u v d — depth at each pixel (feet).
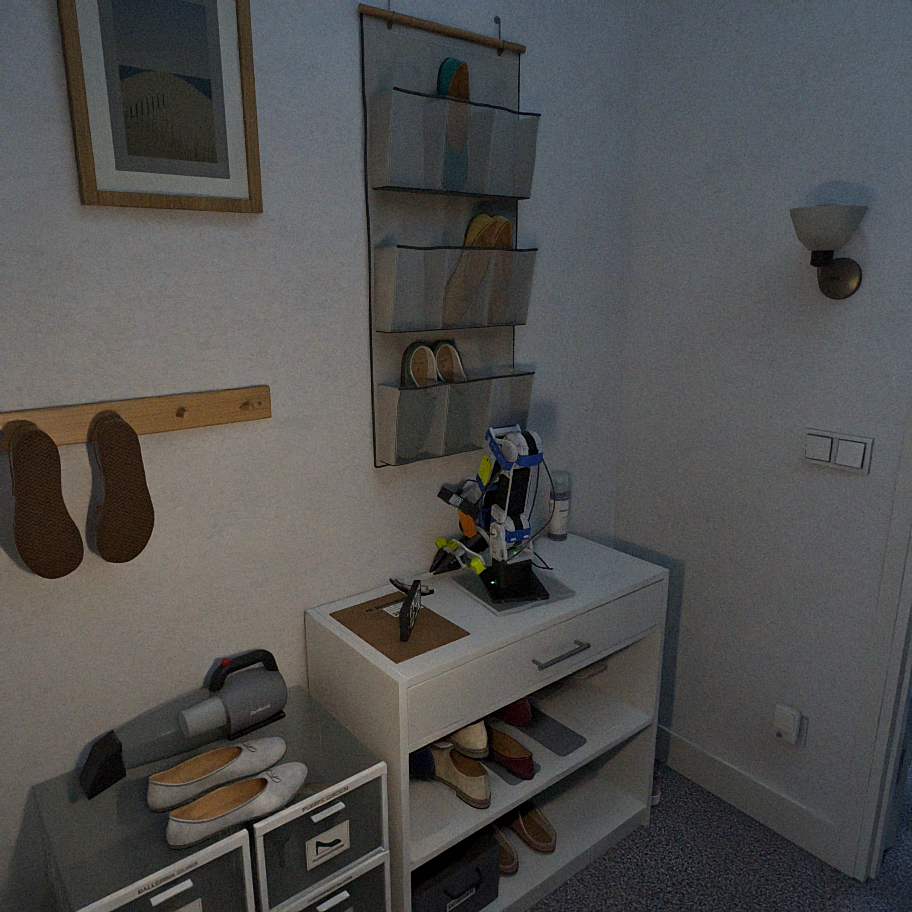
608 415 6.863
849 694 5.642
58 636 4.143
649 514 6.886
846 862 5.842
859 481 5.332
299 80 4.387
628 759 6.396
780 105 5.351
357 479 5.218
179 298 4.197
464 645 4.622
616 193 6.334
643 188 6.376
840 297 5.194
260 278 4.476
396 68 4.739
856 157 5.008
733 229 5.787
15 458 3.571
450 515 5.850
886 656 5.343
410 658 4.462
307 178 4.540
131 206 3.881
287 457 4.832
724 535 6.287
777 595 5.986
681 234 6.155
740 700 6.423
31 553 3.747
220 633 4.776
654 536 6.881
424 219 5.102
